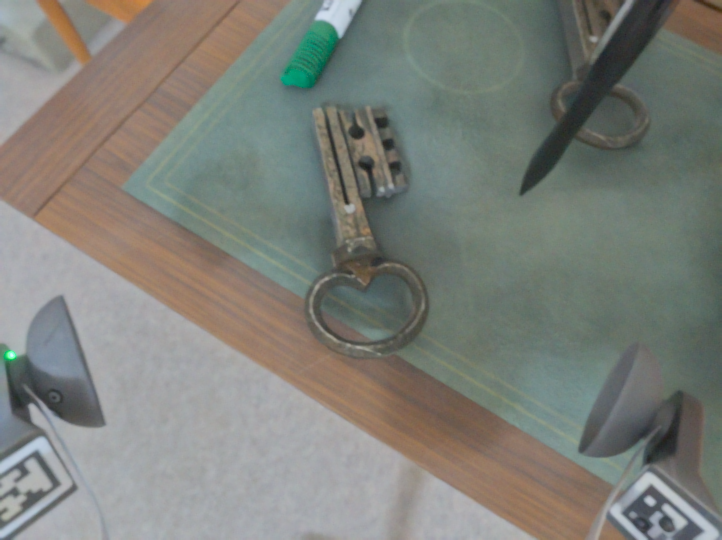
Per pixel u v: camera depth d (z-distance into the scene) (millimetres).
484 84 260
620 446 131
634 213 238
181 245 220
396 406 201
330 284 202
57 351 116
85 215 222
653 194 242
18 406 121
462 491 192
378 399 201
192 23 264
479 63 265
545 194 239
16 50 1122
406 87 256
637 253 231
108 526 833
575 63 259
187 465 874
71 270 987
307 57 239
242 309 211
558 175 243
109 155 234
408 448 195
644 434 133
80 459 866
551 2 284
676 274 228
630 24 135
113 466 866
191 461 876
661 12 129
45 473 107
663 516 114
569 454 198
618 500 122
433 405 202
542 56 269
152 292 212
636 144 252
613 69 149
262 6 271
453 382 205
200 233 222
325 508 863
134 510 844
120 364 928
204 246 220
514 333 214
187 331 958
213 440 891
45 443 106
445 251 225
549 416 202
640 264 229
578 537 188
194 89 249
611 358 212
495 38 272
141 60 254
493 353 210
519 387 206
